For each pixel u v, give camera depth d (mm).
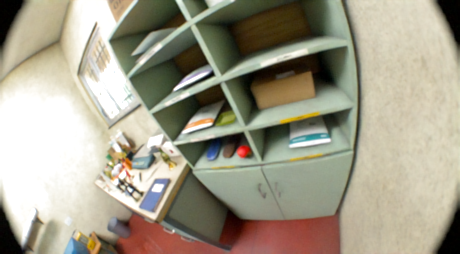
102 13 603
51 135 855
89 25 673
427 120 73
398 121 166
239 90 511
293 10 464
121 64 457
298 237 795
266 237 909
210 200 918
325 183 544
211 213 889
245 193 749
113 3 314
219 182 739
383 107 222
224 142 823
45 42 537
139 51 464
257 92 501
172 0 412
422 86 74
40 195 486
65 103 1091
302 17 471
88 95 1322
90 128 1451
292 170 539
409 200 103
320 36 385
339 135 482
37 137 634
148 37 397
